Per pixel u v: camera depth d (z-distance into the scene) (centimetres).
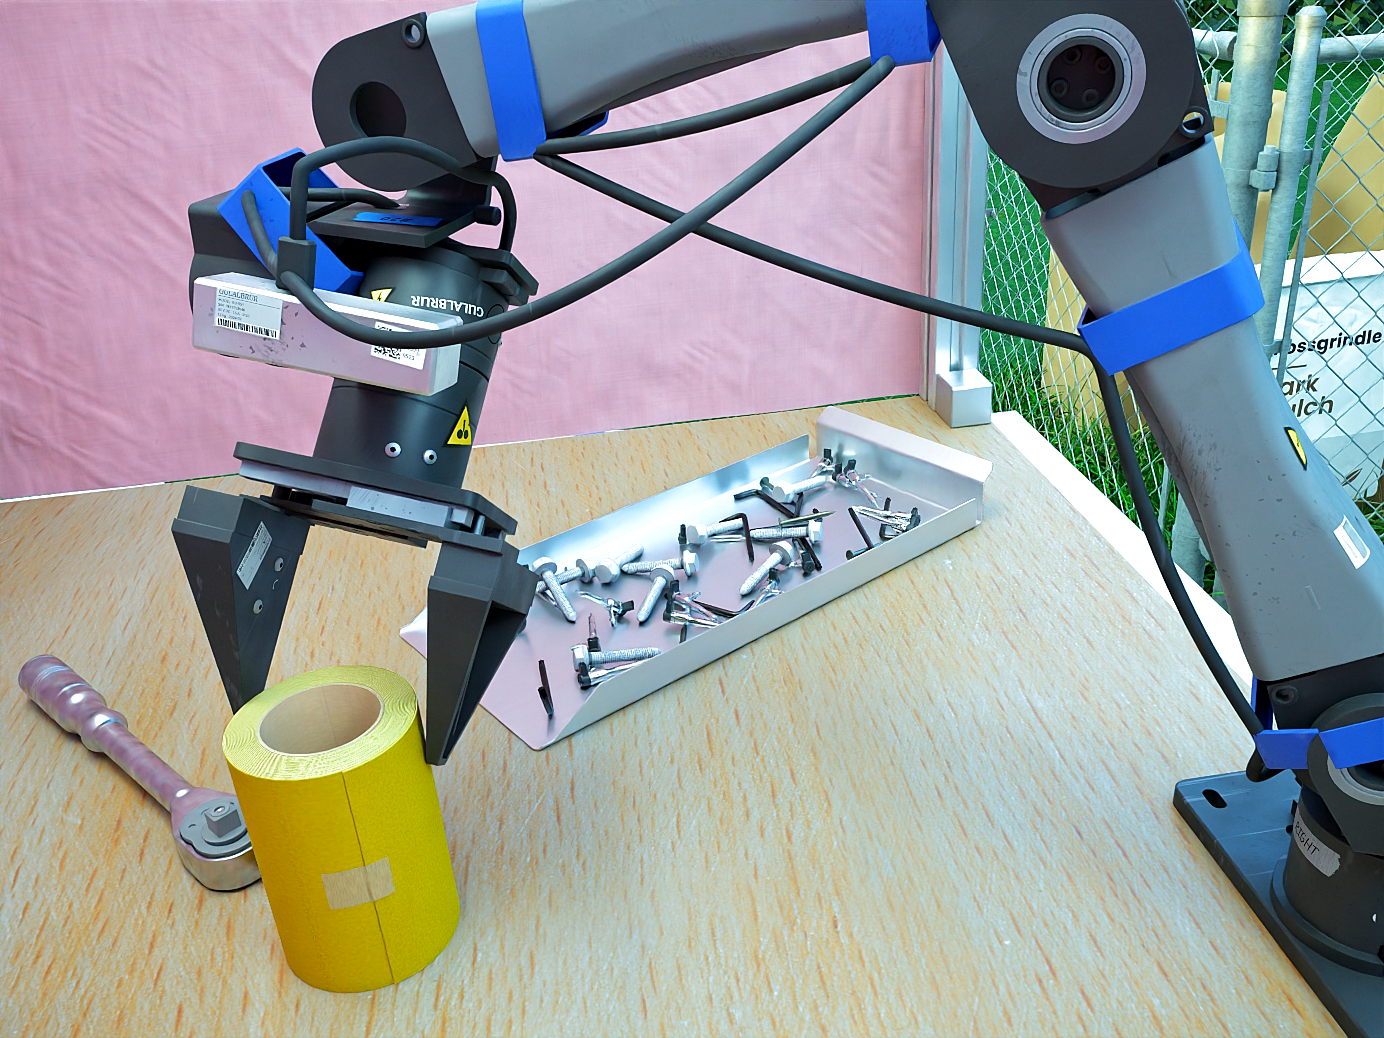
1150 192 38.0
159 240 93.5
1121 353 40.4
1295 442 40.6
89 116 89.0
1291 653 43.4
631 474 97.0
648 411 105.4
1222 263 38.3
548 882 56.6
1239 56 179.7
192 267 51.4
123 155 90.5
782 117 95.9
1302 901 49.3
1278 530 41.5
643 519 87.7
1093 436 282.2
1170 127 36.0
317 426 102.1
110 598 84.3
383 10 88.5
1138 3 34.8
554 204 96.3
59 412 98.2
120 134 89.9
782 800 60.7
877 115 97.2
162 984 52.7
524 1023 49.5
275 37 88.5
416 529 46.4
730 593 79.0
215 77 89.2
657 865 57.2
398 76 44.3
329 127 46.2
